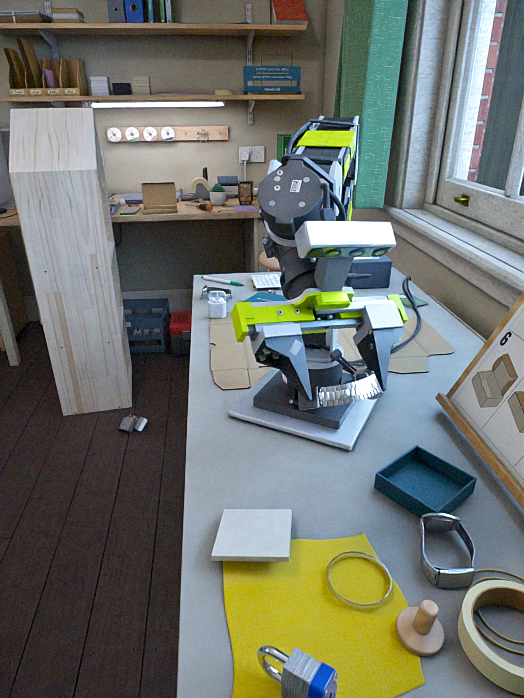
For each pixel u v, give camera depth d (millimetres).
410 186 1640
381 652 428
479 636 414
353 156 710
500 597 462
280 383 796
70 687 1107
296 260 497
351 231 434
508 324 706
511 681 390
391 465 621
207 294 1199
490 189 1325
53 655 1173
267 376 846
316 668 368
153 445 1912
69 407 2084
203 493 608
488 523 561
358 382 453
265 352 450
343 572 503
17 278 2882
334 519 569
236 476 636
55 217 1742
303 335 693
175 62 2516
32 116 1753
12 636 1214
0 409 2141
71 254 1811
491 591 457
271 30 2321
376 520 567
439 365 906
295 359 450
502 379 677
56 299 1871
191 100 2401
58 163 1690
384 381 478
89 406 2105
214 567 510
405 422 743
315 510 582
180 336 2544
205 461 663
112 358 2033
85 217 1766
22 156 1679
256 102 2645
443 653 427
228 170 2787
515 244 1182
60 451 1878
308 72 2609
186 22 2442
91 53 2453
